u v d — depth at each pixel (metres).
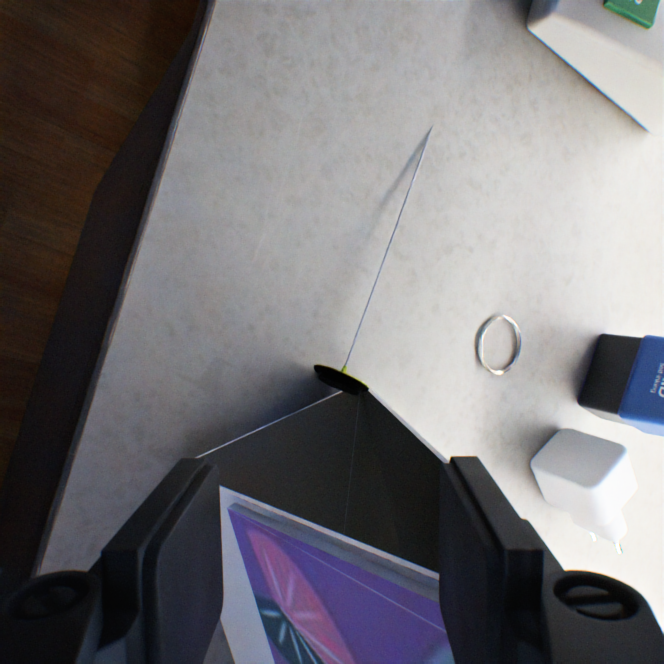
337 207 0.263
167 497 0.091
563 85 0.325
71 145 0.969
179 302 0.233
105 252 0.395
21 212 0.943
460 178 0.296
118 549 0.074
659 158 0.373
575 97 0.331
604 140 0.346
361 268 0.273
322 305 0.264
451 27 0.285
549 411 0.344
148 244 0.225
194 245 0.234
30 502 0.365
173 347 0.233
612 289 0.362
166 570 0.080
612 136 0.349
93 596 0.068
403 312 0.287
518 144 0.313
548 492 0.334
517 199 0.316
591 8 0.291
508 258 0.317
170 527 0.083
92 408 0.221
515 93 0.309
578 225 0.342
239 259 0.243
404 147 0.278
